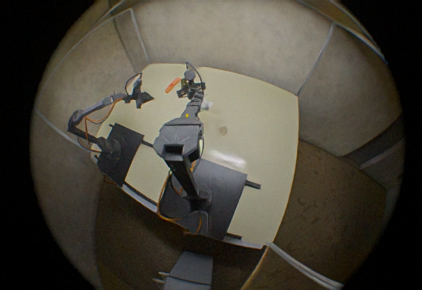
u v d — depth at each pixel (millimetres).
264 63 867
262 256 1032
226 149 720
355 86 478
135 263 891
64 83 331
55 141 396
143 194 611
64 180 539
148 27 689
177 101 851
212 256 1042
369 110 491
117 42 768
